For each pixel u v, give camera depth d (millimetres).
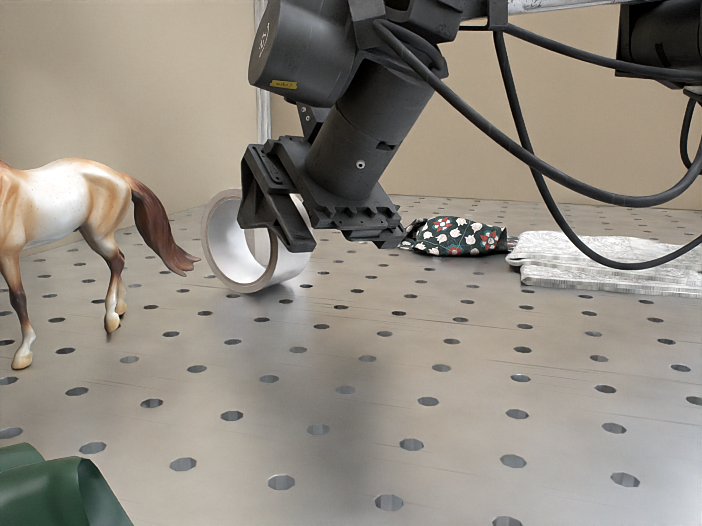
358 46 400
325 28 396
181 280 614
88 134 775
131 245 758
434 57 405
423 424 345
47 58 703
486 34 1093
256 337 468
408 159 1182
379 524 263
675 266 634
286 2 389
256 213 527
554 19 1058
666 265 637
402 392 383
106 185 441
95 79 780
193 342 457
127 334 471
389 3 429
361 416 353
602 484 293
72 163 432
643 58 545
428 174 1178
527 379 409
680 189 391
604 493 287
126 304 517
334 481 292
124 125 840
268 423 344
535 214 1011
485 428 342
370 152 448
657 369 422
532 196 1135
